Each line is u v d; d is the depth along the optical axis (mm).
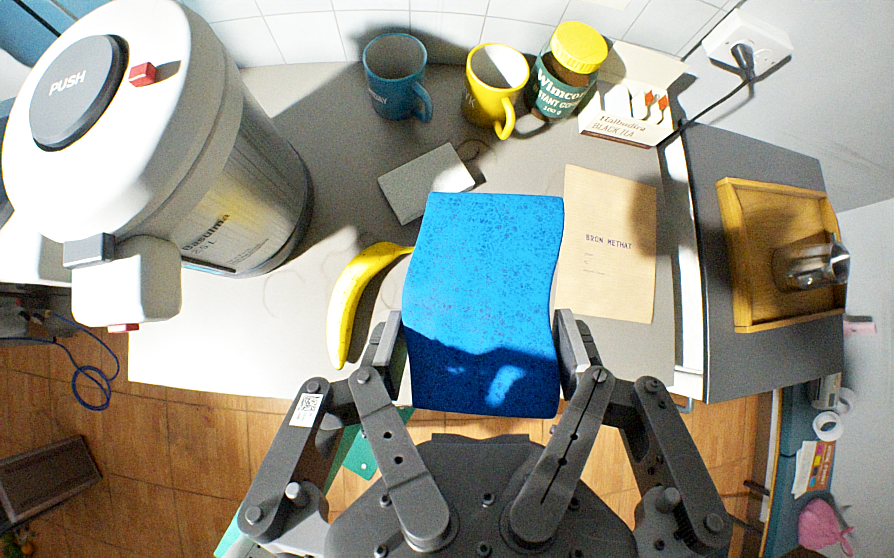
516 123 463
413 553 67
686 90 484
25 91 141
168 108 153
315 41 405
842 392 834
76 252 153
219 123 191
